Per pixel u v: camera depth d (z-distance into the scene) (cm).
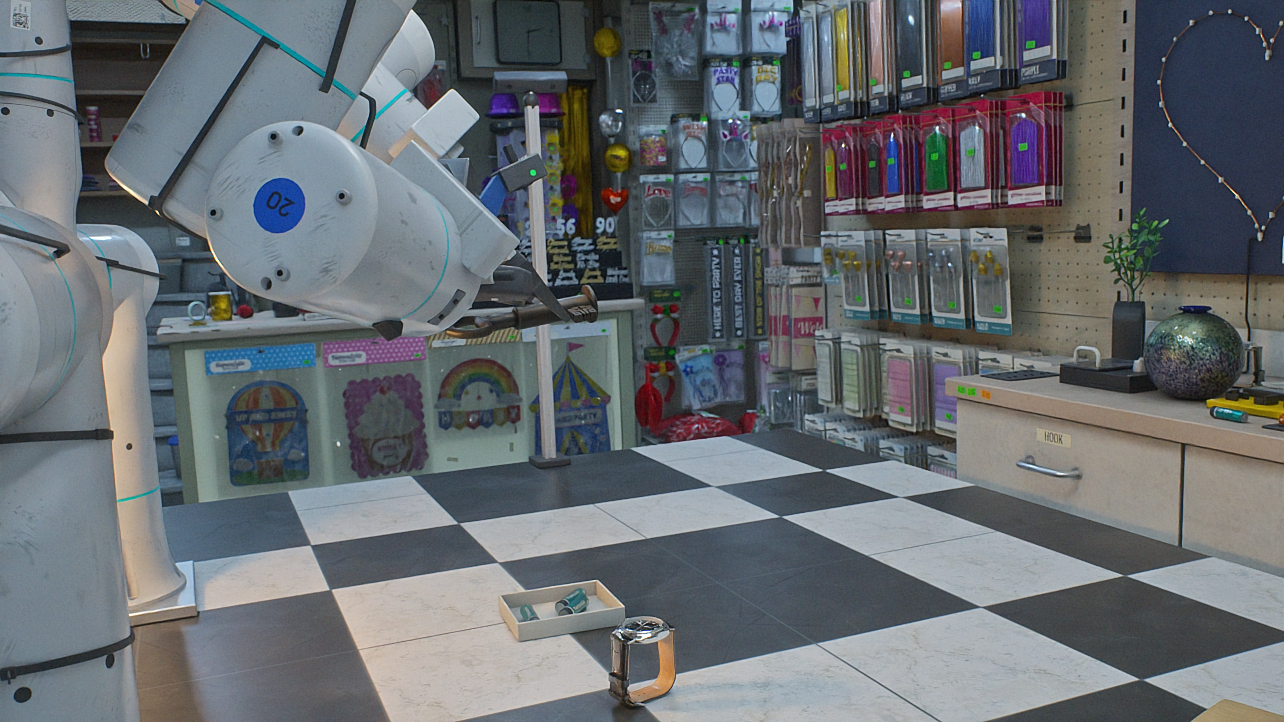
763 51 489.3
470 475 183.6
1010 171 206.9
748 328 522.4
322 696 97.3
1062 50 195.9
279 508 166.1
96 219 554.2
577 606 113.5
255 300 480.5
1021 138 202.1
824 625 109.6
